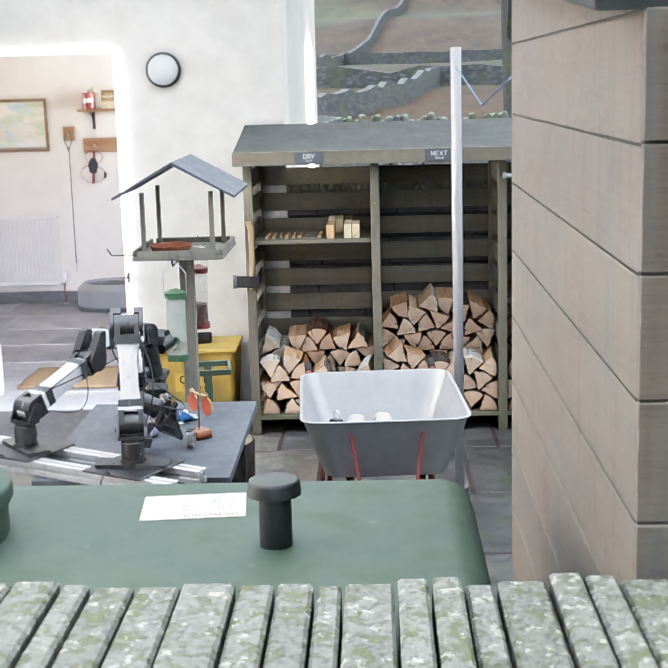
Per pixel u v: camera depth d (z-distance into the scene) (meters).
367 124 7.042
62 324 10.201
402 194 7.161
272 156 6.463
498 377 6.765
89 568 1.647
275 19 7.034
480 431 6.792
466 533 1.756
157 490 1.957
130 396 3.516
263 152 6.461
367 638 1.246
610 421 1.525
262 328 7.199
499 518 5.448
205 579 1.600
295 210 7.233
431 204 7.167
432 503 1.862
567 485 1.889
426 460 4.704
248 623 1.288
